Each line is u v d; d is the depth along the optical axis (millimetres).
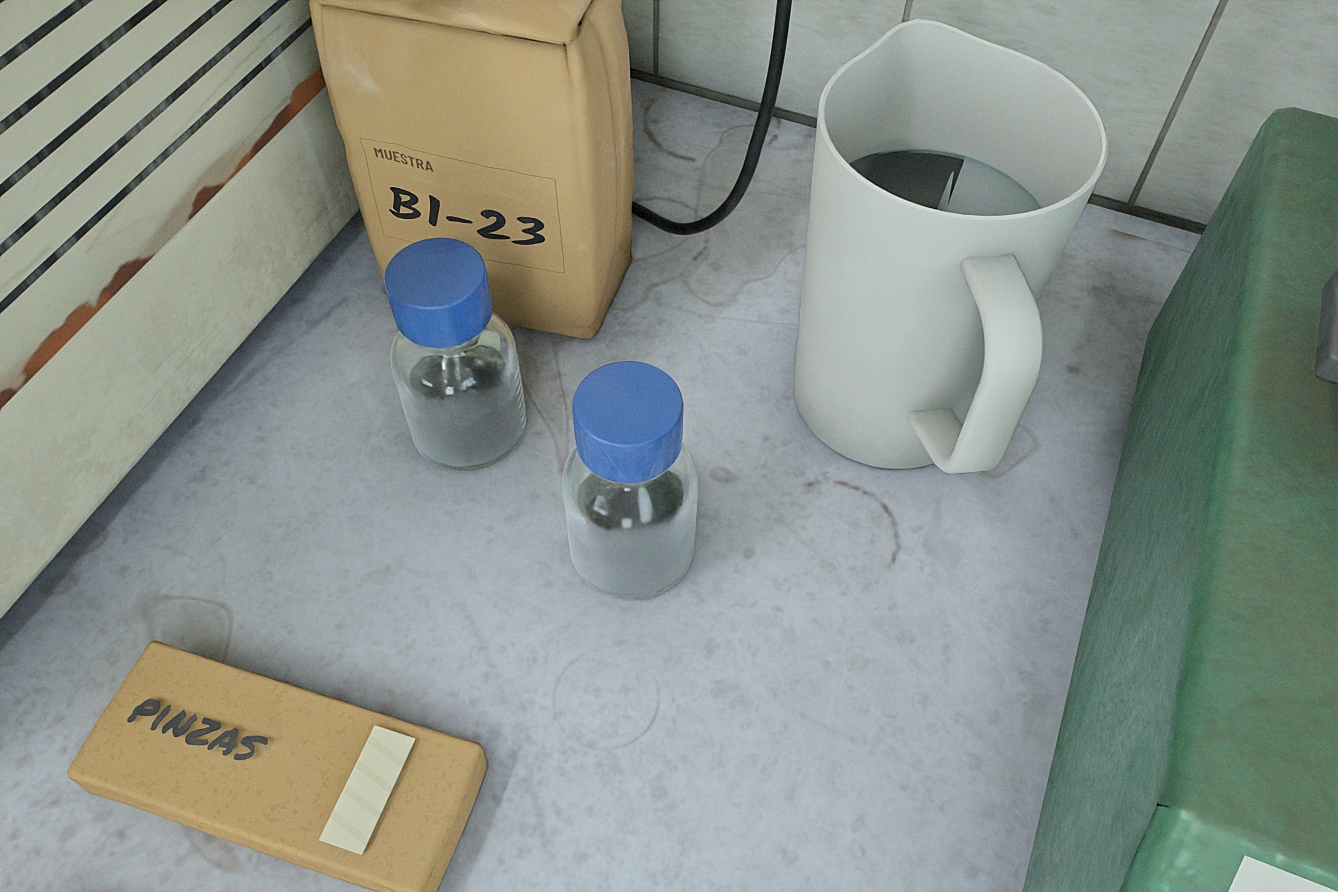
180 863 403
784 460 515
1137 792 287
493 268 524
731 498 502
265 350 552
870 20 600
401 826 390
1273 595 293
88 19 374
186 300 469
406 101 459
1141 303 578
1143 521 396
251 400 532
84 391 430
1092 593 443
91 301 418
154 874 400
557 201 478
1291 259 370
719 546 486
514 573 477
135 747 406
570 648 456
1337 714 273
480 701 442
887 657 455
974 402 390
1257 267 371
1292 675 280
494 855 406
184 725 409
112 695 442
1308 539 304
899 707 442
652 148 648
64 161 385
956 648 458
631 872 403
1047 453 519
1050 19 559
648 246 599
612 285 555
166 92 419
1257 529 306
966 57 442
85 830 409
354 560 480
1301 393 335
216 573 475
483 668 451
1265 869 254
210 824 391
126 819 412
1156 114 574
